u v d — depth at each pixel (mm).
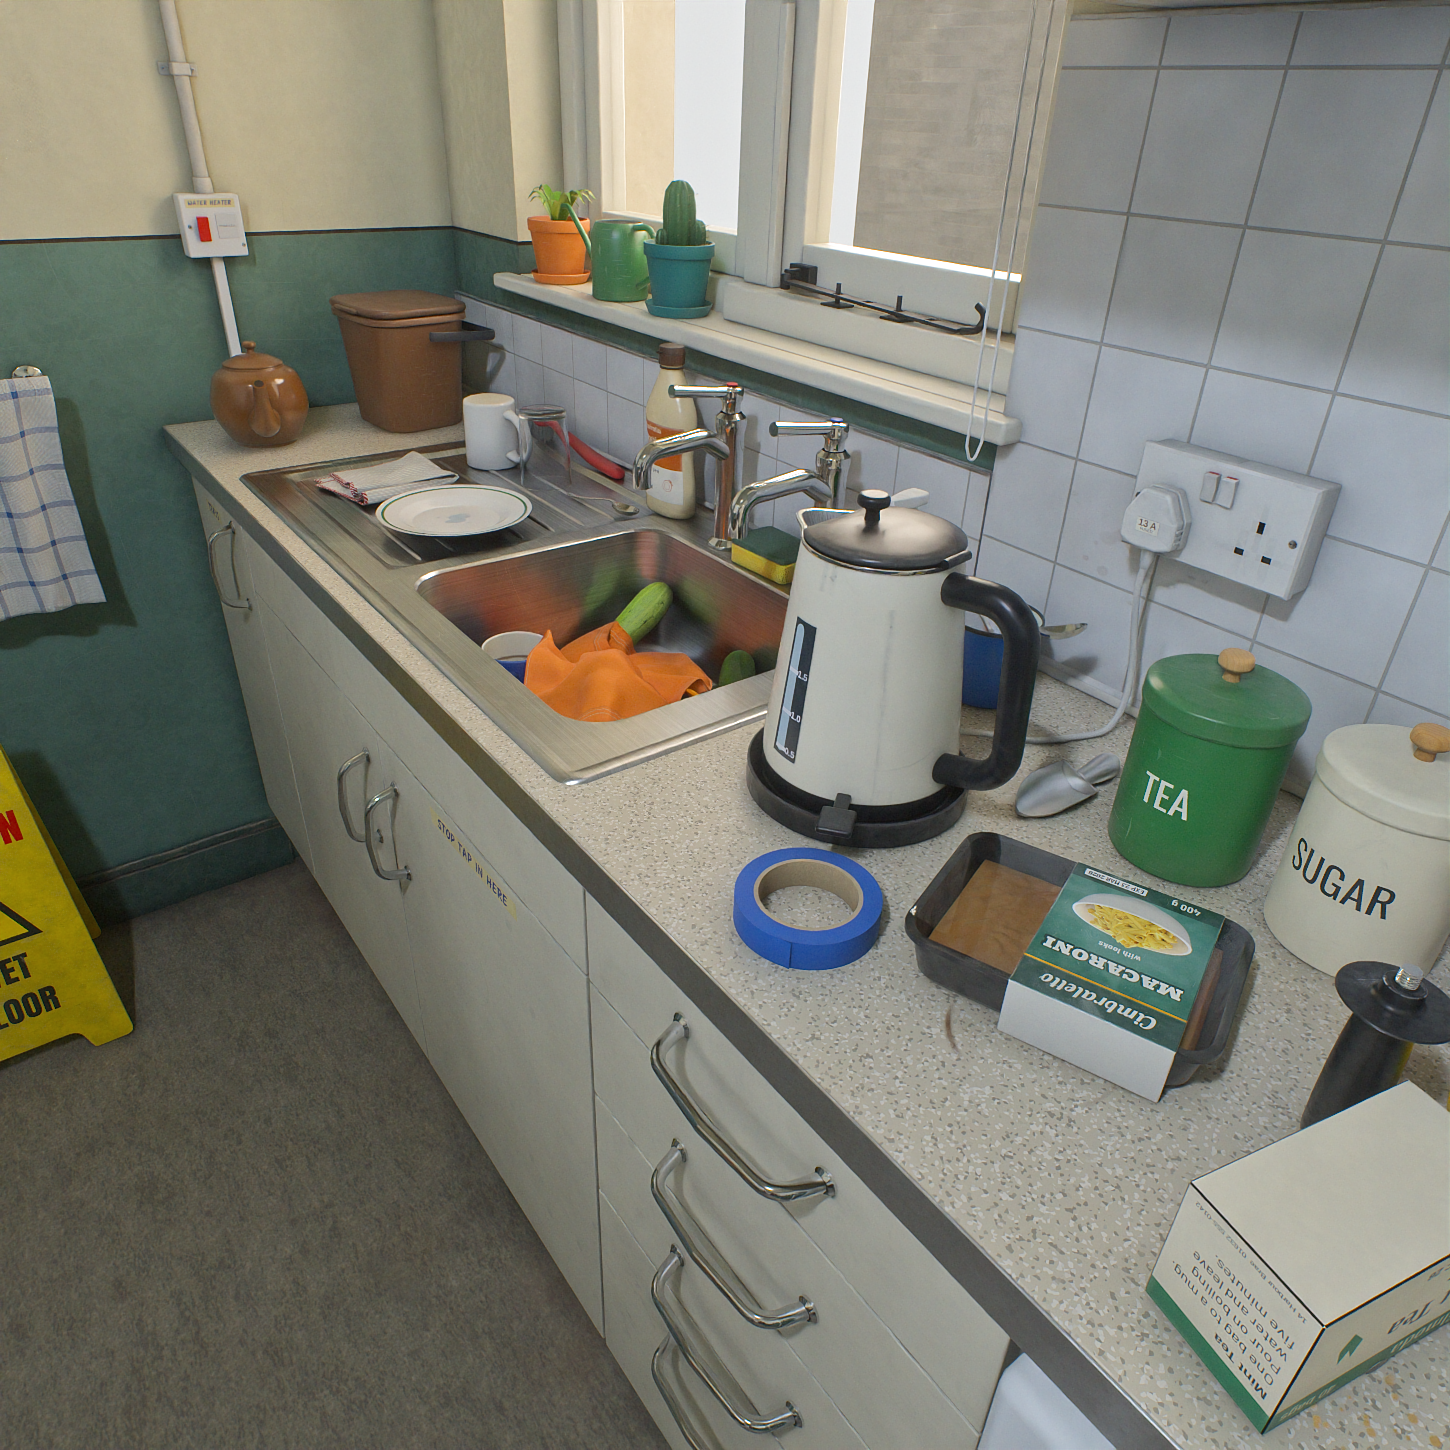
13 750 1753
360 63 1629
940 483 1074
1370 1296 404
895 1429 683
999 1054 611
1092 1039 589
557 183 1646
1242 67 737
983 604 689
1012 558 1026
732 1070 726
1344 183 707
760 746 863
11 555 1559
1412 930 641
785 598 1173
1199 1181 445
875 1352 675
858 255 1222
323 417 1753
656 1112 864
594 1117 1004
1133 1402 448
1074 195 866
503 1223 1482
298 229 1676
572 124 1583
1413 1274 412
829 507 1109
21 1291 1376
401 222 1765
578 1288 1223
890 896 731
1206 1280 447
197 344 1660
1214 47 748
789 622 764
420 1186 1528
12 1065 1690
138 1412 1255
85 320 1557
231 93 1546
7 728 1733
